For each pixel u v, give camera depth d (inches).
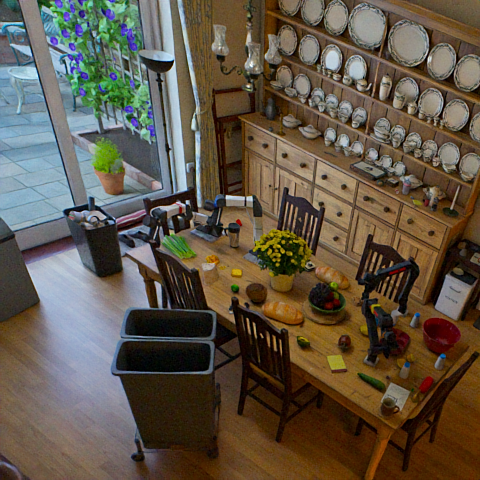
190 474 119.62
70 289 154.54
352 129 179.74
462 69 153.03
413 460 139.08
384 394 112.98
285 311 121.16
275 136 187.07
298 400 144.60
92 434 120.88
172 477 117.94
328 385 111.17
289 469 127.29
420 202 173.36
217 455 123.46
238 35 179.32
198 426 113.00
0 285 132.83
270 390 124.13
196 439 117.10
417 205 171.92
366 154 188.58
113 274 164.36
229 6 169.87
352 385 112.93
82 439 119.29
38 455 113.78
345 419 143.76
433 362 125.70
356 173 178.96
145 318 109.79
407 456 130.90
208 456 122.99
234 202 124.73
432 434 142.46
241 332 112.98
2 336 135.33
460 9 146.12
